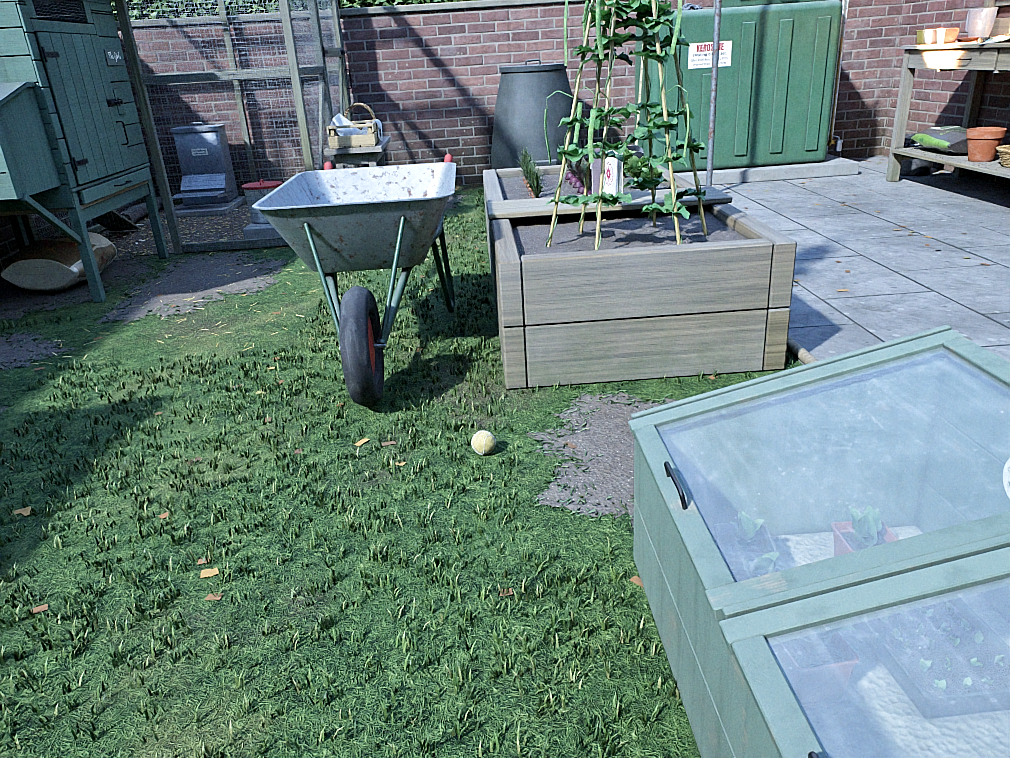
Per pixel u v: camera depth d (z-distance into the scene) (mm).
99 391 2650
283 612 1525
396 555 1677
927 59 4843
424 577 1600
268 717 1283
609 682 1308
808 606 946
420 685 1327
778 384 1451
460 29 5933
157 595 1600
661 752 1150
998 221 4131
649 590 1466
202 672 1388
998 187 4939
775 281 2357
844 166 5672
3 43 3231
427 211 2373
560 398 2380
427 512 1827
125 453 2208
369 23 5885
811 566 1005
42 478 2066
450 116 6175
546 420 2244
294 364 2778
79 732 1280
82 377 2787
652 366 2449
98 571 1690
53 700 1349
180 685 1362
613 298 2353
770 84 5498
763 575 1015
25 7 3222
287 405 2452
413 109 6140
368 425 2283
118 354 2994
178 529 1825
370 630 1462
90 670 1411
